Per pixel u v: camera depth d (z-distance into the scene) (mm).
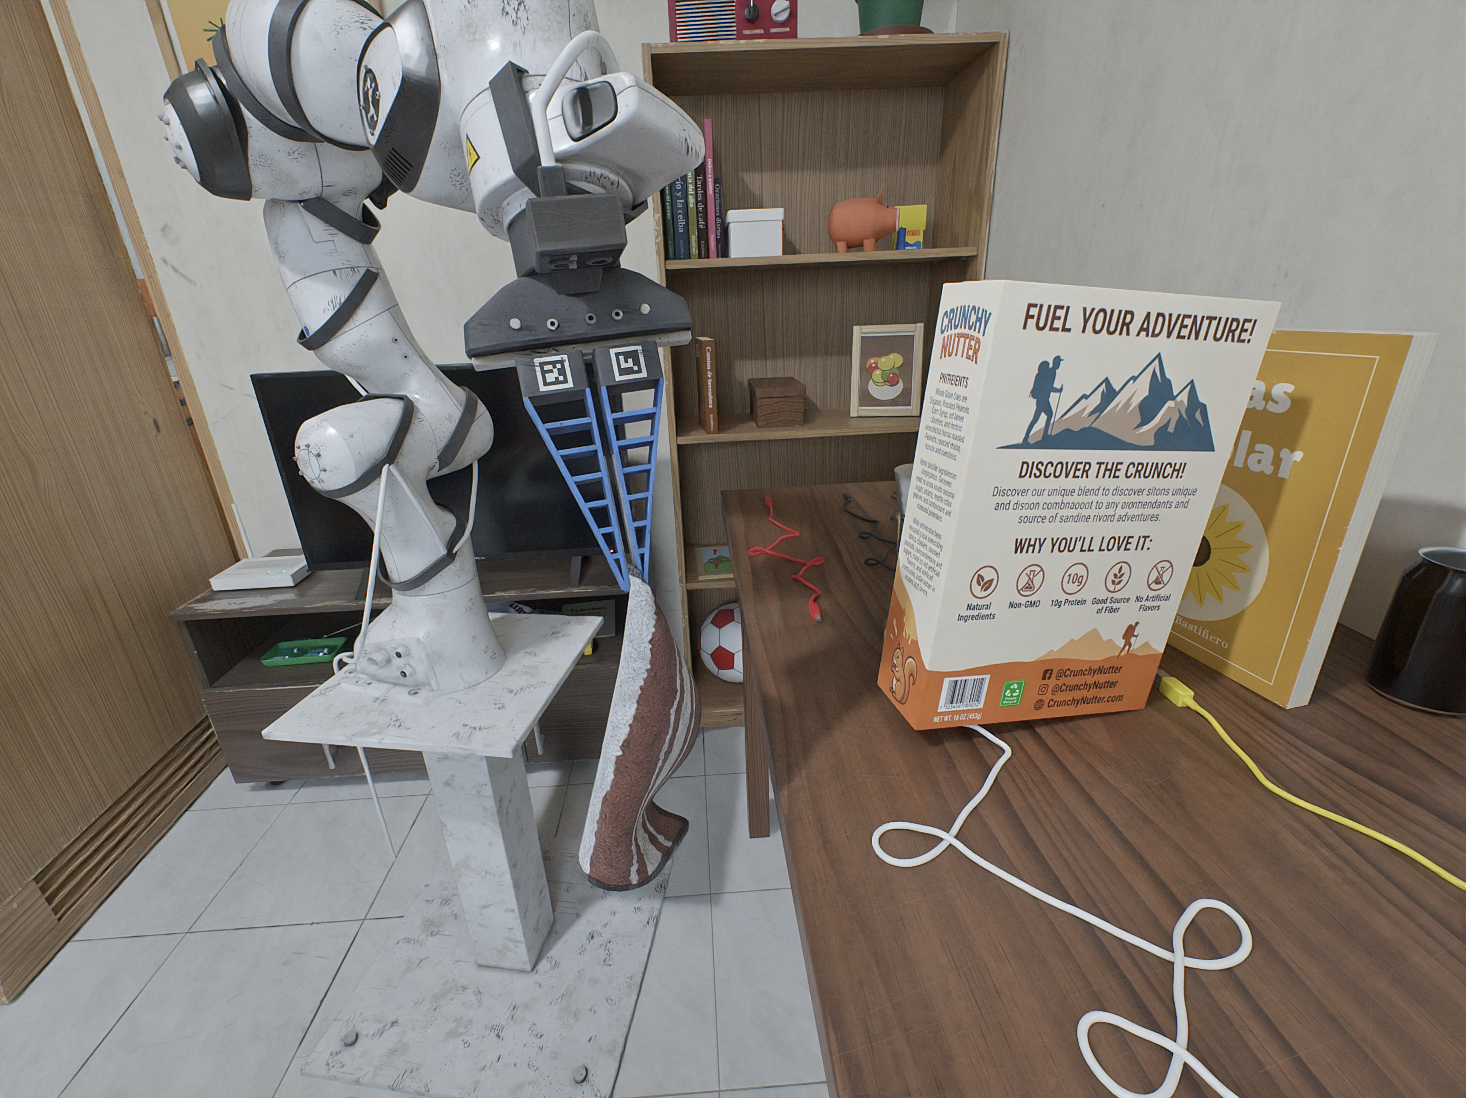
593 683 1453
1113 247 923
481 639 892
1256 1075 274
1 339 1155
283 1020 1045
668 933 1160
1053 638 462
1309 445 462
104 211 1398
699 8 1186
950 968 323
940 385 422
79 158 1346
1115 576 454
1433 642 470
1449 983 305
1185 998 304
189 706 1532
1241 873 366
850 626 656
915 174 1474
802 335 1592
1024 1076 277
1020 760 461
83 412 1309
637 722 360
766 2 1174
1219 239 741
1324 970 314
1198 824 400
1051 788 434
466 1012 1033
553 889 1243
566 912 1195
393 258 1492
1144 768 448
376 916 1218
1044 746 474
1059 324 376
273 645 1595
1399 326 560
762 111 1414
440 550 820
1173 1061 277
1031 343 377
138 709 1387
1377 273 575
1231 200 722
